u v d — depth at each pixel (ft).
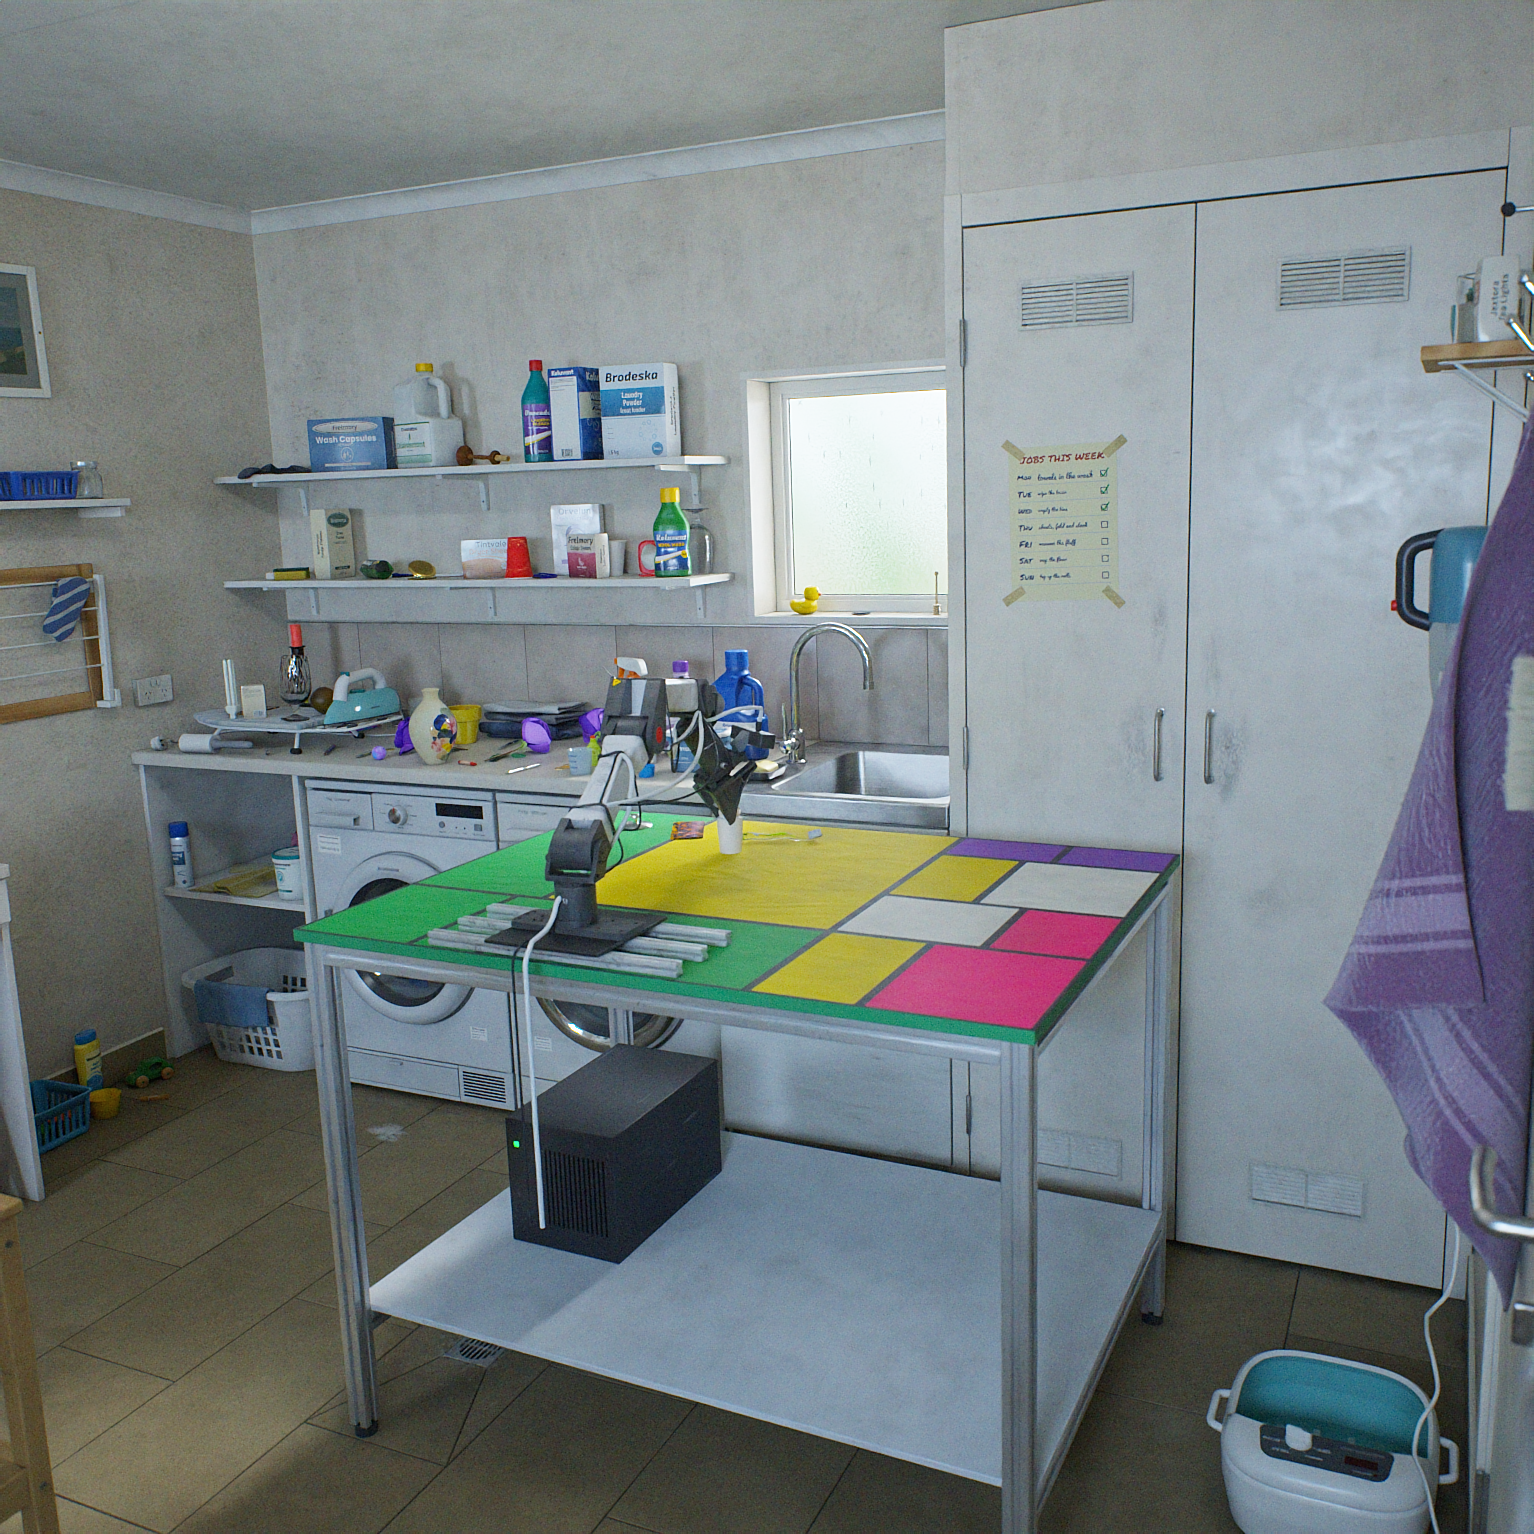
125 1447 8.064
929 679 12.015
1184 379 8.768
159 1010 13.622
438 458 13.041
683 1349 7.500
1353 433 8.429
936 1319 7.693
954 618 9.640
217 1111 12.507
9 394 11.842
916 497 12.333
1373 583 8.529
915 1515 7.324
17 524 12.030
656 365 11.985
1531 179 7.821
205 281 13.688
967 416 9.370
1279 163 8.324
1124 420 8.960
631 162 12.230
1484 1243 4.743
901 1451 6.653
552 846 7.043
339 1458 7.911
